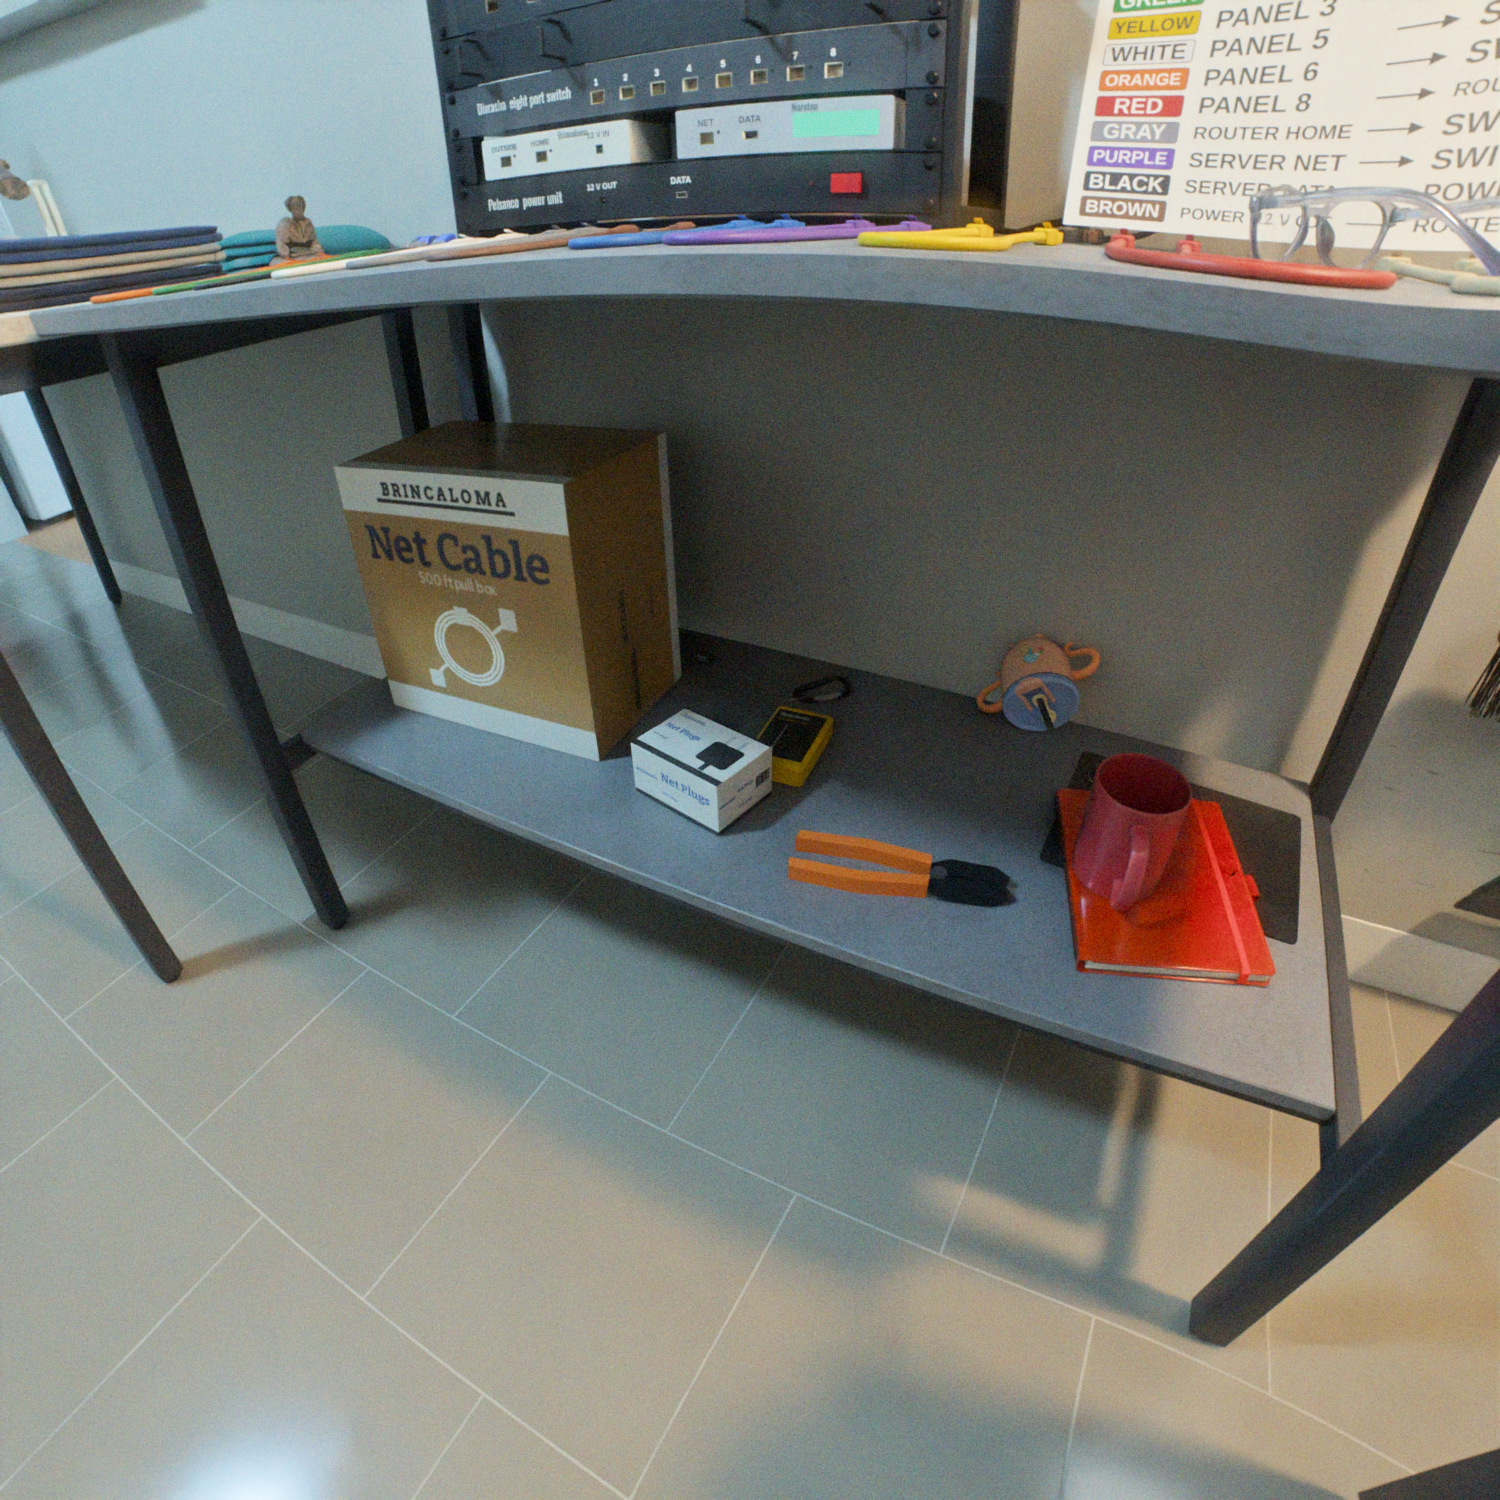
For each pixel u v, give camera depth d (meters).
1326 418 0.652
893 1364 0.610
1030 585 0.890
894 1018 0.927
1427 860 0.792
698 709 0.943
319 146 1.032
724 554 1.073
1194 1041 0.543
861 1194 0.748
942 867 0.695
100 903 1.091
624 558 0.821
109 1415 0.576
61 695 1.631
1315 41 0.441
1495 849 0.747
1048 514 0.839
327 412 1.311
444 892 1.121
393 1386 0.598
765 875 0.717
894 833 0.756
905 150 0.531
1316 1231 0.468
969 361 0.797
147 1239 0.693
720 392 0.954
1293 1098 0.496
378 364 1.197
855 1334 0.633
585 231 0.593
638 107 0.601
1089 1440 0.549
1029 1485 0.529
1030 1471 0.536
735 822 0.774
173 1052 0.881
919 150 0.526
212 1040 0.899
